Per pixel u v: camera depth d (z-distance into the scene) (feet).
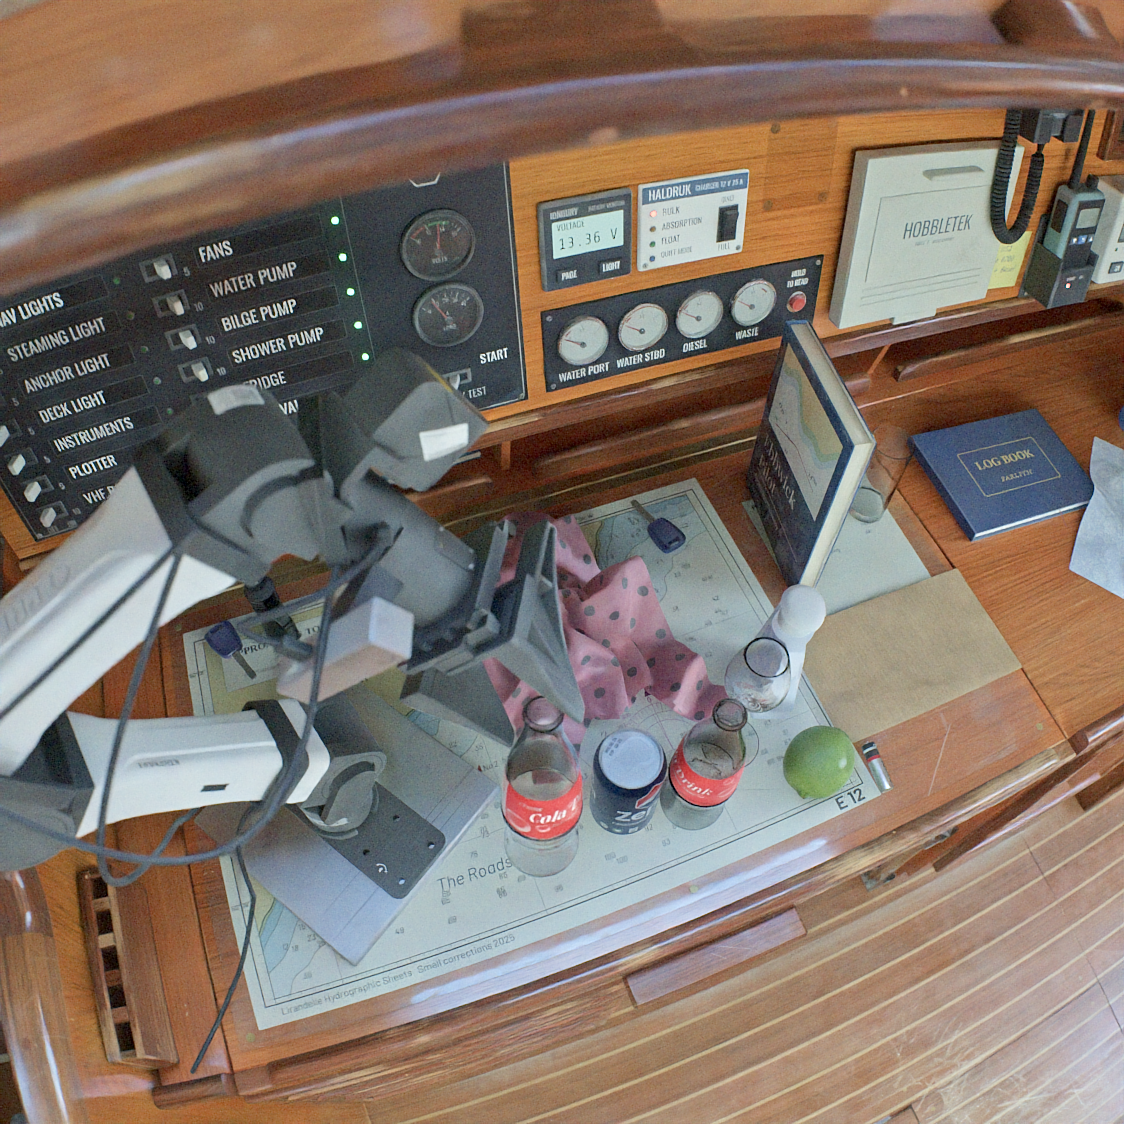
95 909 1.946
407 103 0.802
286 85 0.869
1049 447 3.290
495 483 3.204
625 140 0.901
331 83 0.895
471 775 2.472
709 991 4.563
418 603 1.582
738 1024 4.444
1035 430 3.346
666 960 2.258
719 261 2.453
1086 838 5.017
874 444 2.273
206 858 1.241
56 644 1.203
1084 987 4.419
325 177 0.793
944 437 3.304
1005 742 2.580
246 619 1.328
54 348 1.873
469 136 0.817
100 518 1.250
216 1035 2.042
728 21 0.989
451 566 1.590
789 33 1.048
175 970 2.142
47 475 2.103
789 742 2.596
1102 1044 4.175
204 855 1.241
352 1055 1.967
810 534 2.652
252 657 2.754
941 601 2.891
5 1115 3.702
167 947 2.180
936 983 4.528
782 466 2.804
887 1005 4.469
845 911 4.824
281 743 1.878
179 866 2.327
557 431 3.363
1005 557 3.021
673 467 3.255
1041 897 4.802
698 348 2.654
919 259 2.583
